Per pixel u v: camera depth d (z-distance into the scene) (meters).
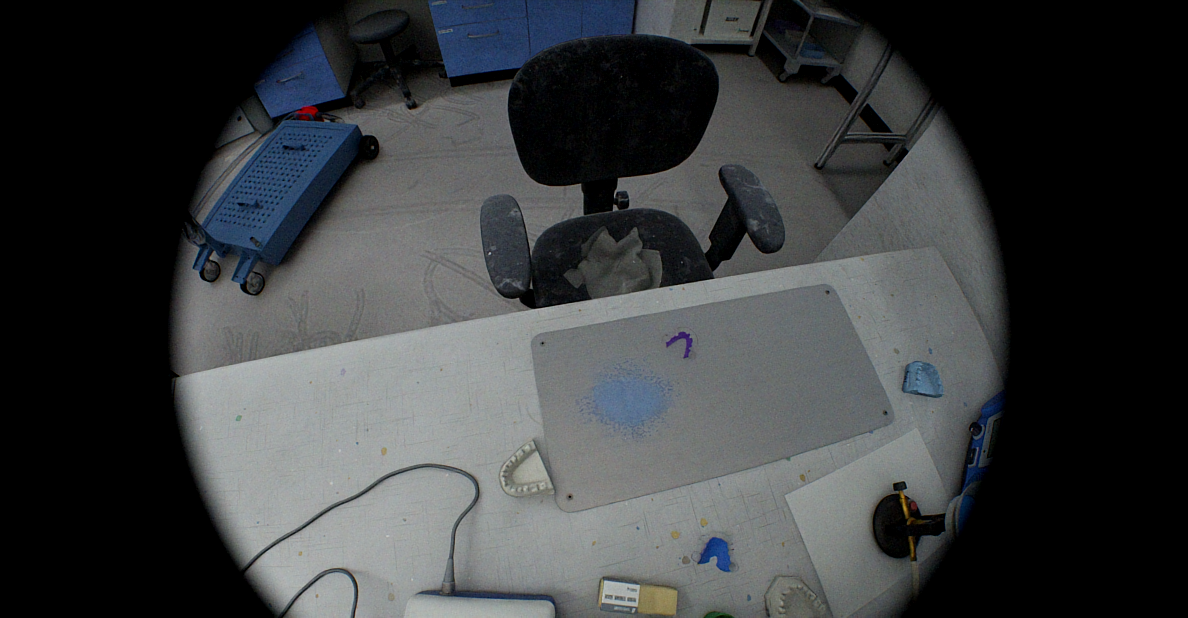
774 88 2.240
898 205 0.727
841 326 0.545
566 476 0.445
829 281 0.582
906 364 0.525
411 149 1.865
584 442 0.462
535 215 1.692
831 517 0.432
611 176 0.905
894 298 0.575
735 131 2.012
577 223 0.987
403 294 1.497
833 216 1.772
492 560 0.405
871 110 2.079
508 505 0.431
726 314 0.546
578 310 0.543
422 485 0.435
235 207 1.463
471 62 1.942
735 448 0.465
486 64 1.974
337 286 1.504
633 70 0.679
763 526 0.428
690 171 1.851
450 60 1.902
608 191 1.018
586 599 0.392
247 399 0.466
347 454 0.445
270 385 0.477
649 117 0.766
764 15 2.125
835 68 2.158
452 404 0.479
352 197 1.716
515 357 0.509
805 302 0.560
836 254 0.943
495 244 0.691
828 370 0.514
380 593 0.382
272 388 0.475
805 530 0.424
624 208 1.084
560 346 0.515
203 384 0.470
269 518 0.405
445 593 0.362
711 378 0.503
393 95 2.076
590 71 0.664
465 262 1.572
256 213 1.445
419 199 1.716
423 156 1.842
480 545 0.411
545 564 0.406
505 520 0.424
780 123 2.074
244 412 0.459
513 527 0.421
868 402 0.495
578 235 0.967
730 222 0.858
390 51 1.914
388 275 1.533
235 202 1.476
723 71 2.289
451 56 1.883
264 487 0.420
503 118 1.984
